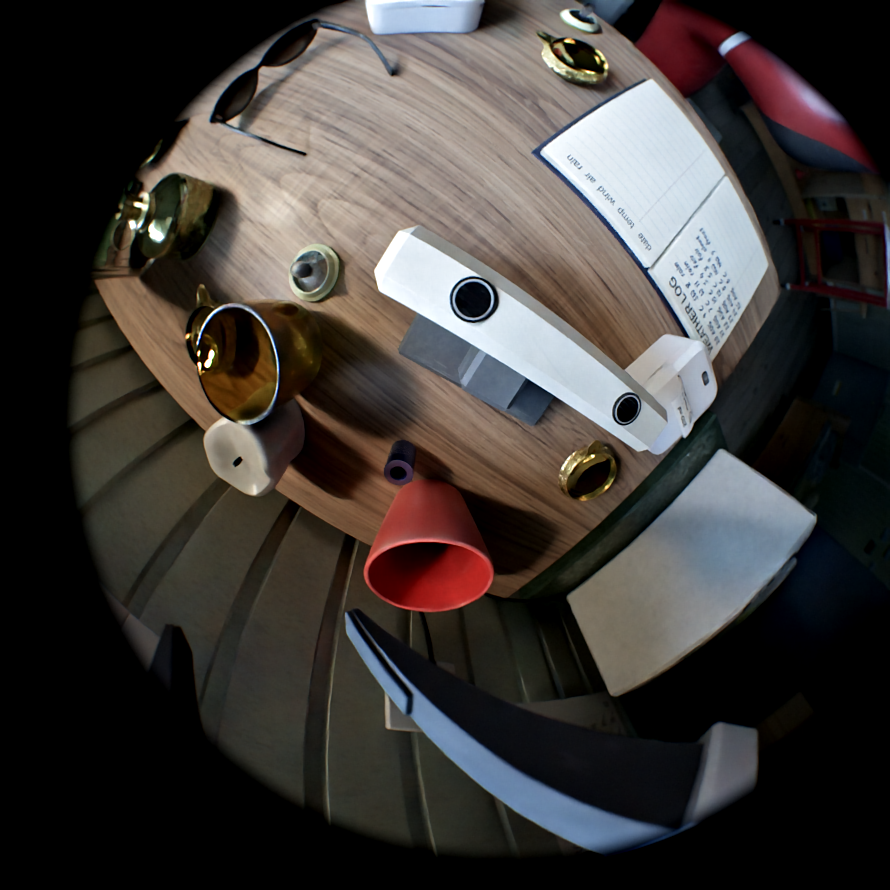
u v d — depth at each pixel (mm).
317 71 75
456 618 313
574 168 168
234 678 70
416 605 207
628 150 165
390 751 103
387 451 243
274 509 228
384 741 109
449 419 245
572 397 124
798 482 1386
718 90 548
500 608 386
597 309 236
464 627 303
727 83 505
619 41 101
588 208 196
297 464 225
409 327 199
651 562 335
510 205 185
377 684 160
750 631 381
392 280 87
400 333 207
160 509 102
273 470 154
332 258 164
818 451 1357
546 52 101
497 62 115
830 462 1432
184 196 65
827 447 1325
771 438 1721
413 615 265
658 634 255
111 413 77
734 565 240
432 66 107
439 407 239
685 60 112
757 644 342
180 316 132
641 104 141
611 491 329
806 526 187
